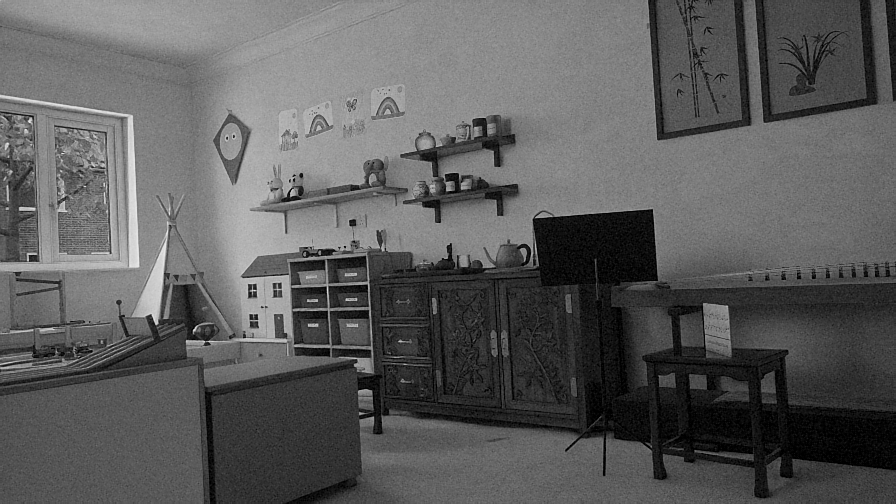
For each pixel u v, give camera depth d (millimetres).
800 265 2930
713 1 3134
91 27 4669
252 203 5252
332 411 2441
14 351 4566
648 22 3327
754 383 2173
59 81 4903
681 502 2164
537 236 2719
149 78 5453
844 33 2816
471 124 3981
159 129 5494
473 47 3966
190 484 1992
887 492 2150
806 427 2526
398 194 4335
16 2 4206
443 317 3520
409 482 2532
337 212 4678
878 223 2755
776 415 2588
